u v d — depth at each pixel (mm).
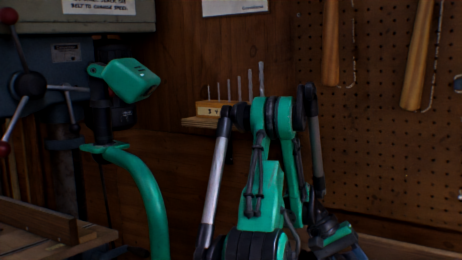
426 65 965
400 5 975
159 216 708
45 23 1113
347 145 1094
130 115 1361
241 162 1311
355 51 1046
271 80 1212
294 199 787
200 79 1347
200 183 1413
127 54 1339
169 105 1433
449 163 971
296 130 698
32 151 1844
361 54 1040
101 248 1311
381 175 1059
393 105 1018
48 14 1115
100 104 831
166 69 1416
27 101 1138
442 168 981
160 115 1462
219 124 673
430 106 974
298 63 1132
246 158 1299
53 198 1883
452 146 962
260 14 1199
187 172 1436
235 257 596
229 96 1199
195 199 1436
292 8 1145
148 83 799
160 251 714
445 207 990
